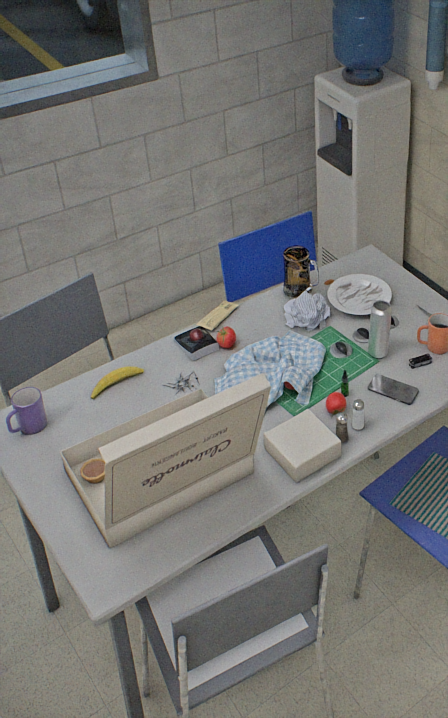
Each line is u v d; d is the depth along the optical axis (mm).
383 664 2850
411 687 2793
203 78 3863
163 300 4250
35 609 2986
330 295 3020
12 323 2804
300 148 4391
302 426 2474
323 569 2152
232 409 2086
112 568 2171
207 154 4046
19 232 3628
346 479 3445
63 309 2927
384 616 2982
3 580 3071
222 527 2270
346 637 2919
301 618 2416
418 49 3830
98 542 2229
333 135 4060
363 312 2951
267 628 2207
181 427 2002
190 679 2278
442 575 3114
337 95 3769
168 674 2290
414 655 2876
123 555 2200
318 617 2297
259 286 3298
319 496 3375
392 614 2989
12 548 3172
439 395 2673
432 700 2763
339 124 3957
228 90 3971
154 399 2630
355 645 2898
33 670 2822
